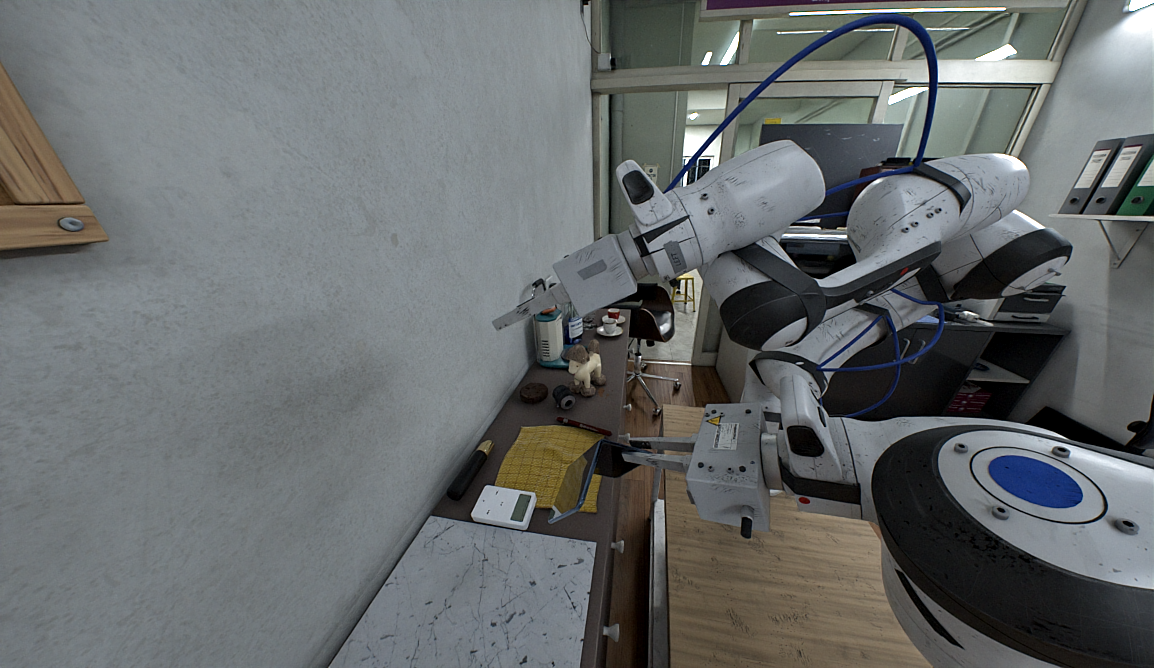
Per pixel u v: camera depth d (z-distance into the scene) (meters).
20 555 0.137
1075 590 0.085
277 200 0.252
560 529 0.455
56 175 0.137
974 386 1.692
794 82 1.580
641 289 2.066
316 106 0.277
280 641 0.263
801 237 1.674
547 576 0.390
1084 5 1.289
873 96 1.555
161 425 0.189
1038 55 1.483
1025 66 1.420
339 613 0.323
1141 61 1.129
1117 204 1.074
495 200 0.662
